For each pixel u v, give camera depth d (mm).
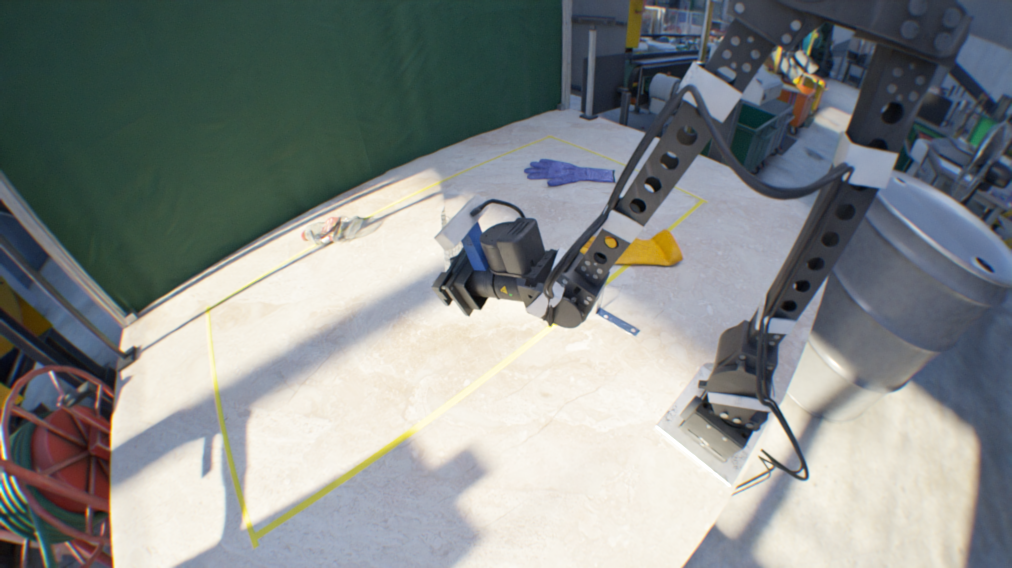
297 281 750
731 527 871
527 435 487
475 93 1164
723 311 623
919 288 616
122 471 396
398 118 1027
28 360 751
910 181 817
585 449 466
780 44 145
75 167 442
